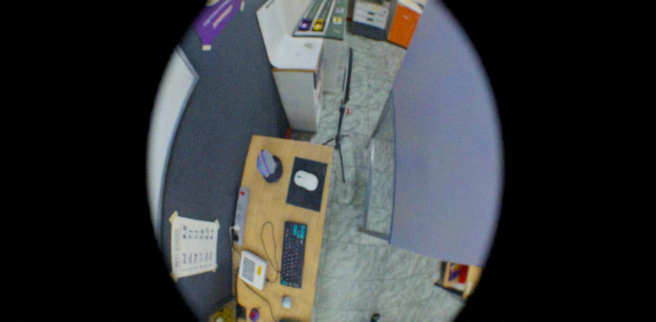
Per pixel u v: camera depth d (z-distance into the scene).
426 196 0.406
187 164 0.344
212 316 0.261
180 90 0.242
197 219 0.401
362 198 1.487
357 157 1.591
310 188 0.736
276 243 0.691
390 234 0.653
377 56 2.029
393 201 0.695
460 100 0.243
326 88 1.729
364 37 2.173
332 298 1.228
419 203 0.444
